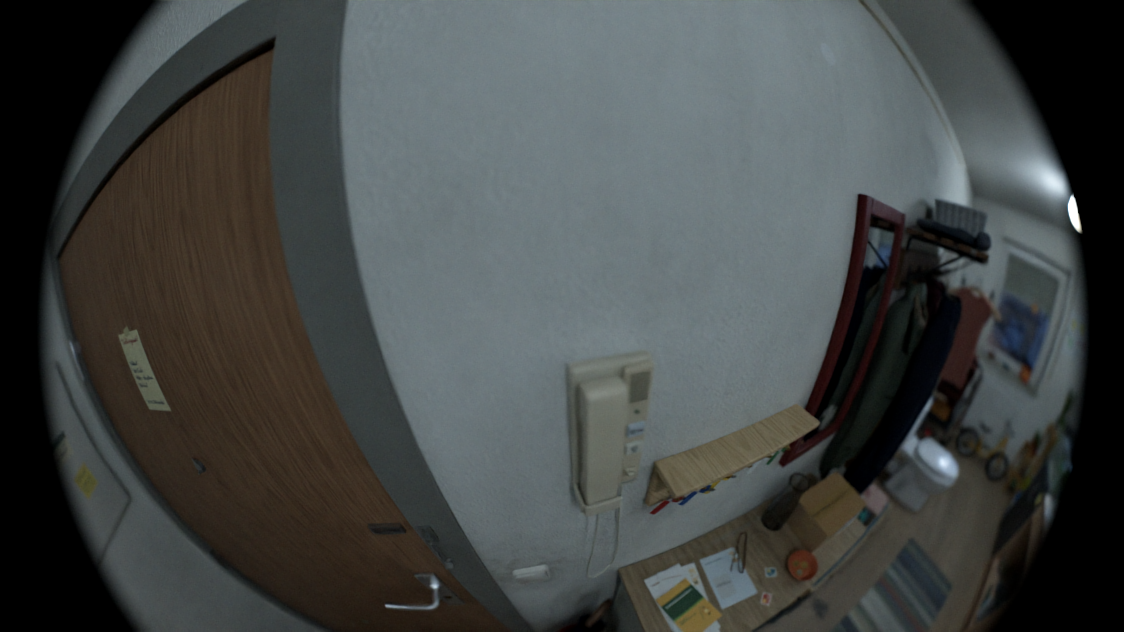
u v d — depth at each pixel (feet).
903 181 1.241
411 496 1.121
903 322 1.535
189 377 0.654
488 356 0.986
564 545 1.653
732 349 1.277
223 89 0.345
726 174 0.922
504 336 0.972
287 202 0.585
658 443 1.407
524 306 0.948
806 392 1.707
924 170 1.306
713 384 1.337
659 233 0.958
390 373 0.919
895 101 0.926
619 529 1.725
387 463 1.018
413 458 1.037
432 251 0.807
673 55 0.701
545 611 2.322
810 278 1.257
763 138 0.890
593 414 0.960
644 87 0.739
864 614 1.890
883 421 2.118
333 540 1.222
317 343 0.771
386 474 1.040
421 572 1.515
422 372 0.948
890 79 0.839
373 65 0.529
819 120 0.899
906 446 3.790
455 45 0.570
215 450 0.805
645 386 1.083
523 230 0.851
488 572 1.591
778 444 1.413
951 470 2.413
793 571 1.634
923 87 0.901
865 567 2.725
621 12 0.607
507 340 0.980
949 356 2.566
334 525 1.170
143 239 0.367
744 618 1.412
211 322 0.639
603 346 1.083
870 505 2.855
